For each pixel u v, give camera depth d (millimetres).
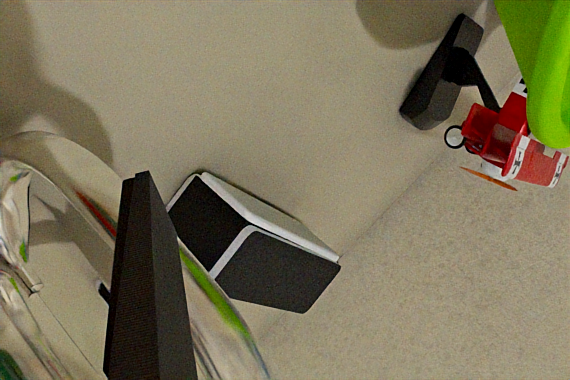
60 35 193
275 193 328
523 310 409
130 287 79
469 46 367
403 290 431
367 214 418
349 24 289
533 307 409
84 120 219
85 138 223
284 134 304
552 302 408
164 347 74
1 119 195
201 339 133
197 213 267
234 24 241
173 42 226
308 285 323
